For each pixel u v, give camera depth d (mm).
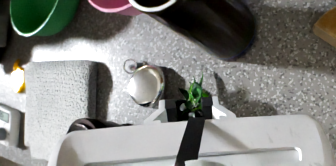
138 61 350
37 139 403
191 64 329
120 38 354
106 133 197
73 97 367
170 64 337
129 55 353
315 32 272
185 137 185
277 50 297
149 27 339
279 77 301
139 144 190
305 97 296
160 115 230
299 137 201
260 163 185
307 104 297
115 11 281
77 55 381
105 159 179
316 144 196
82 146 187
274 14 291
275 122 212
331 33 250
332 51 280
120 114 371
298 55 291
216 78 323
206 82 327
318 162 184
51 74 368
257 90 311
